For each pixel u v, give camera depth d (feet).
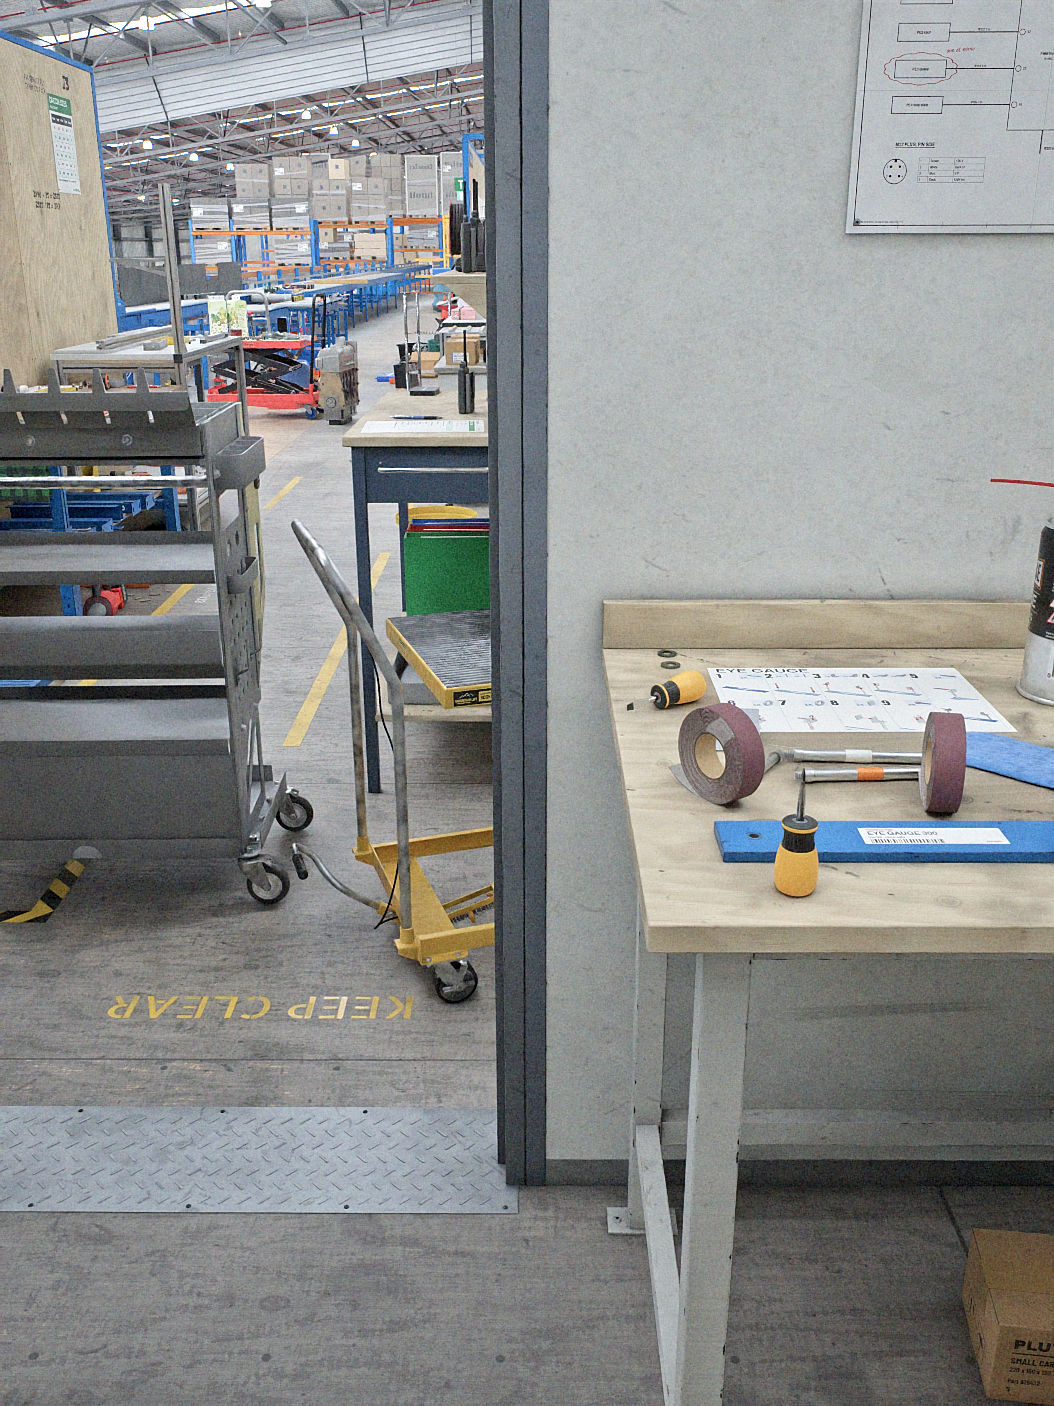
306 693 13.073
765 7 4.431
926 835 3.447
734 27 4.454
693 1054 3.486
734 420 4.924
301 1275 5.663
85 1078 7.015
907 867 3.342
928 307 4.773
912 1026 5.871
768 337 4.816
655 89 4.524
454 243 38.542
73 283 19.690
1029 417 4.910
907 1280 5.623
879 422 4.922
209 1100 6.831
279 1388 5.101
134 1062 7.152
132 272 45.313
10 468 13.279
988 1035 5.884
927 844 3.398
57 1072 7.067
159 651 8.166
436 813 10.289
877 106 4.527
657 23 4.452
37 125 18.259
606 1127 6.082
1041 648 4.496
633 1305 5.496
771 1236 5.877
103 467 21.063
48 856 8.658
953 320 4.788
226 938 8.436
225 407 8.560
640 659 5.036
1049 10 4.416
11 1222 5.977
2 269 17.066
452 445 9.647
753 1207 6.055
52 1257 5.768
